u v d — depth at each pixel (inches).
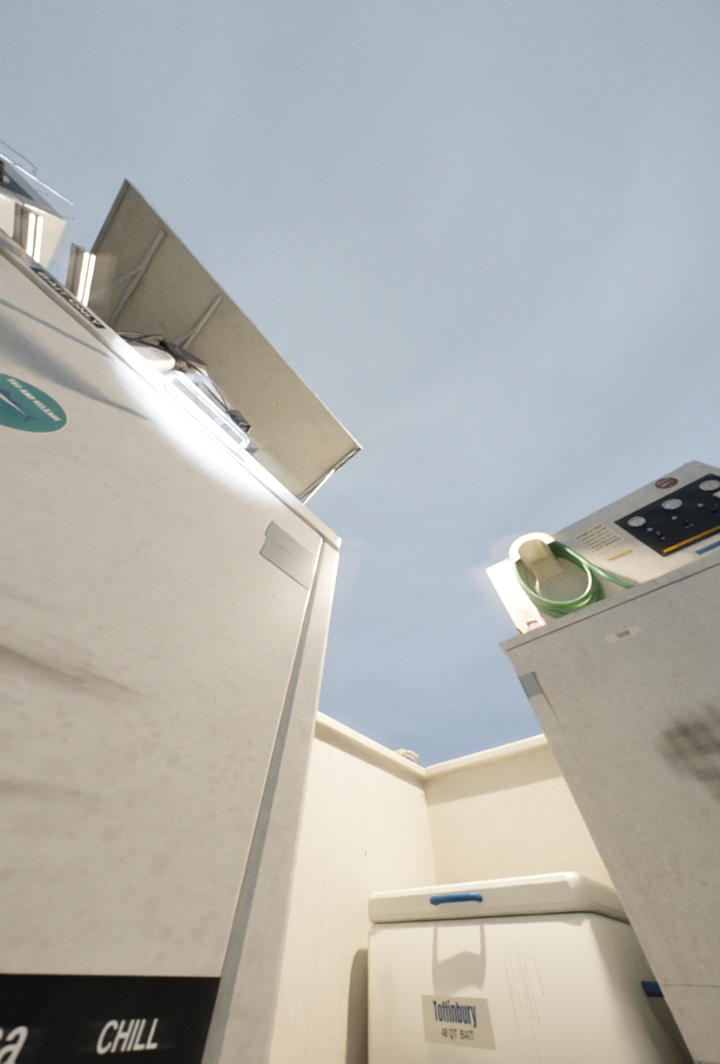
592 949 20.98
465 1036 22.00
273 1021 7.84
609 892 26.01
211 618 12.96
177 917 7.54
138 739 8.88
